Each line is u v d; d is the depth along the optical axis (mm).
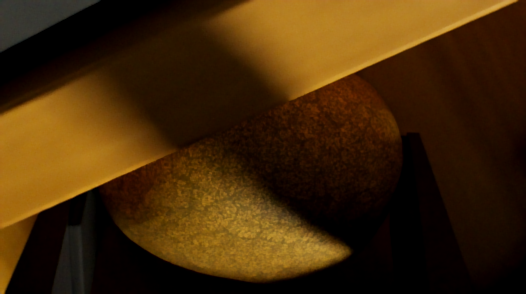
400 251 262
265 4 217
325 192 250
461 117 297
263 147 245
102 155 227
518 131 300
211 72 222
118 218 264
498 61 294
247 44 220
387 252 307
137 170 253
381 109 261
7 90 229
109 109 224
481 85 295
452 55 292
